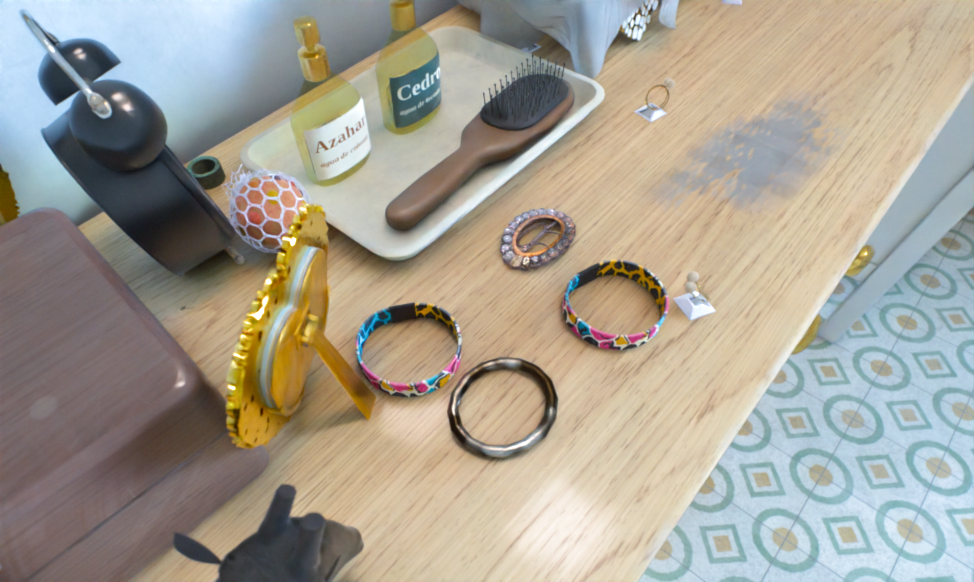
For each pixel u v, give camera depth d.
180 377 0.229
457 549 0.286
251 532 0.294
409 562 0.283
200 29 0.432
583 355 0.349
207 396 0.238
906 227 1.167
